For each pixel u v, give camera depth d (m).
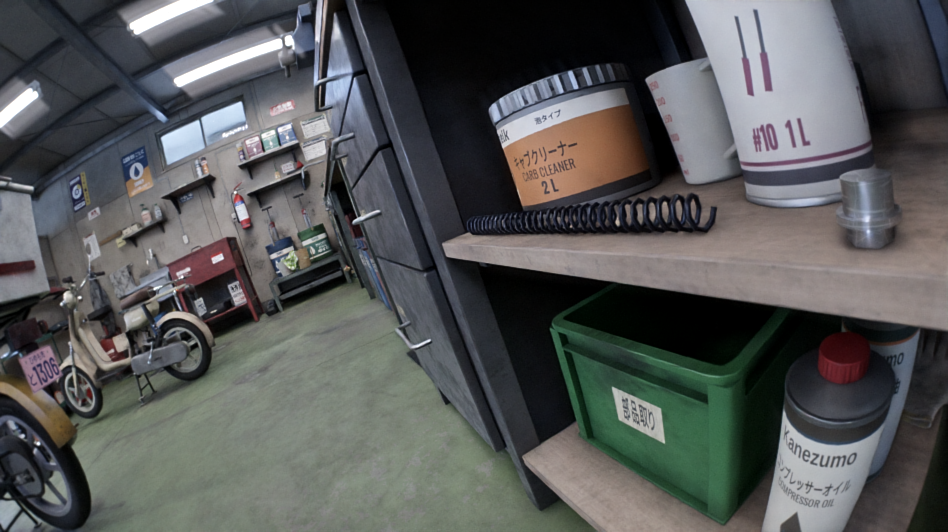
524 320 0.538
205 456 0.979
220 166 3.588
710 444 0.264
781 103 0.128
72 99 1.945
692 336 0.570
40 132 1.798
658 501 0.336
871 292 0.072
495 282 0.517
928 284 0.052
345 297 2.994
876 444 0.129
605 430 0.448
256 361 1.970
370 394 1.162
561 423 0.577
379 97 0.428
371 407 1.073
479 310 0.466
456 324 0.506
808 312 0.292
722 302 0.603
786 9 0.106
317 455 0.878
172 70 2.735
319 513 0.648
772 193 0.152
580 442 0.487
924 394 0.210
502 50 0.503
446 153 0.481
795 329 0.280
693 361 0.273
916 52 0.220
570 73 0.294
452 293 0.463
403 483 0.698
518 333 0.535
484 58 0.493
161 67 2.449
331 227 4.134
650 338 0.527
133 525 0.605
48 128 1.961
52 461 1.058
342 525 0.602
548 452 0.491
